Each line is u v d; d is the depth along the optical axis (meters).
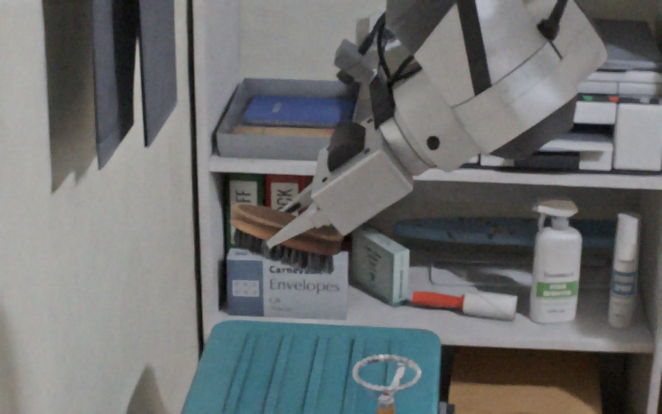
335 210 1.228
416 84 1.220
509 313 2.772
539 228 2.719
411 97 1.215
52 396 1.775
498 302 2.777
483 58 1.087
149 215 2.319
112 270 2.077
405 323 2.783
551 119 1.101
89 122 1.912
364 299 2.880
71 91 1.814
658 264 2.699
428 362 2.111
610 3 2.878
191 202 2.689
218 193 2.777
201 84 2.589
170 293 2.519
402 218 3.102
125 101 1.816
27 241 1.648
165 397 2.505
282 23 2.963
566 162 2.555
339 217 1.230
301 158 2.649
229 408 1.977
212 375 2.071
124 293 2.160
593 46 1.168
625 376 3.117
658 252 2.706
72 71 1.814
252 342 2.158
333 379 2.063
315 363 2.099
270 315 2.802
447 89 1.117
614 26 2.778
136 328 2.252
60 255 1.793
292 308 2.793
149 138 1.787
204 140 2.629
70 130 1.818
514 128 1.100
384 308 2.843
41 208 1.701
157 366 2.427
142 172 2.254
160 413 2.465
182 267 2.624
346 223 1.232
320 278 2.765
